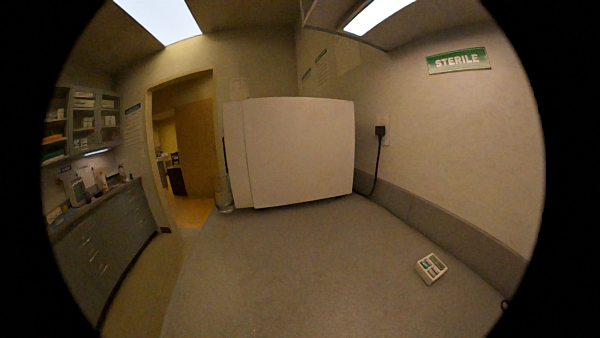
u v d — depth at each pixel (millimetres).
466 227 150
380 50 345
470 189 158
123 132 988
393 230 344
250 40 1157
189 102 2211
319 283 229
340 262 276
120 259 554
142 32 398
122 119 932
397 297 153
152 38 585
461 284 89
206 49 1064
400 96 343
